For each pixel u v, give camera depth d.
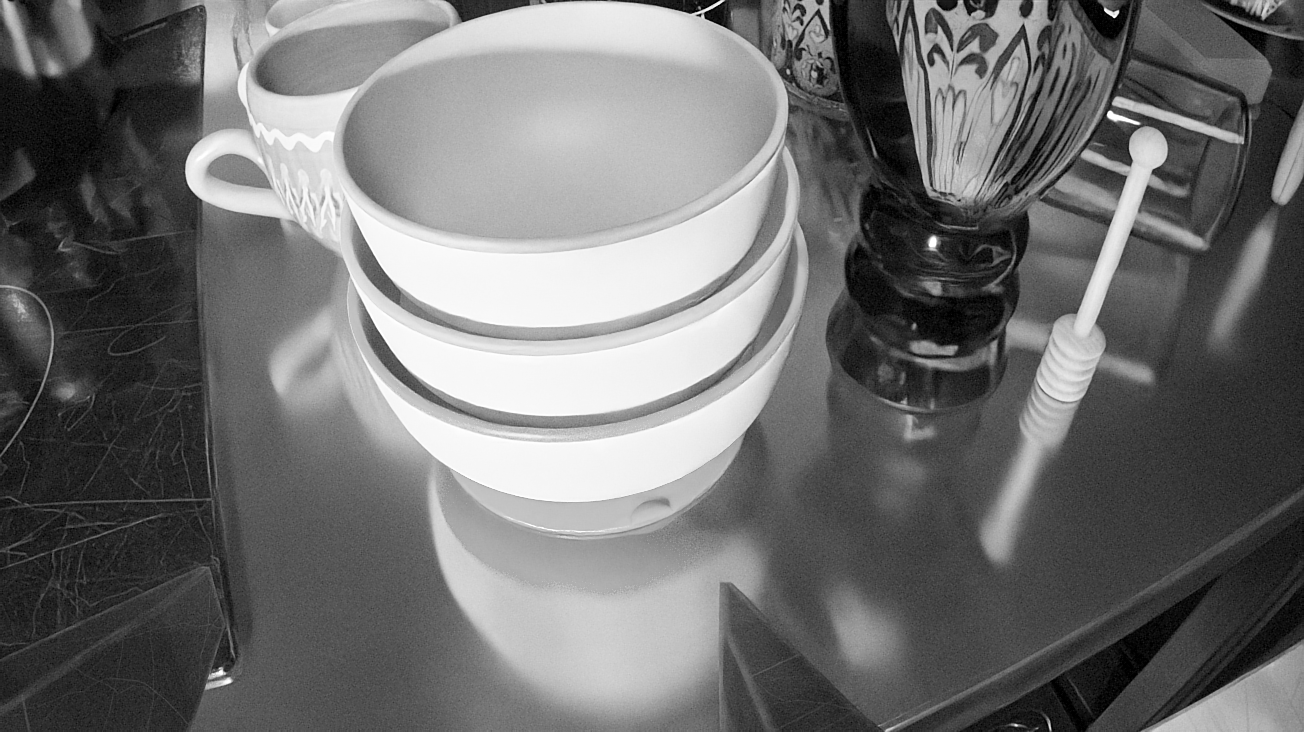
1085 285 0.356
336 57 0.361
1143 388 0.319
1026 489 0.293
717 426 0.250
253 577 0.283
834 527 0.288
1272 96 0.468
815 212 0.389
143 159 0.444
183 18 0.566
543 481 0.249
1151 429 0.306
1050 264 0.365
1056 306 0.349
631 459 0.243
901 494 0.295
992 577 0.273
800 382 0.328
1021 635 0.259
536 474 0.246
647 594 0.276
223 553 0.289
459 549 0.289
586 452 0.236
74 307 0.368
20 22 0.378
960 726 0.277
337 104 0.294
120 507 0.296
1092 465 0.298
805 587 0.275
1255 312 0.344
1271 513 0.283
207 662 0.120
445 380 0.236
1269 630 0.912
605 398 0.232
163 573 0.278
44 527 0.290
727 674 0.104
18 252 0.401
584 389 0.227
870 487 0.298
